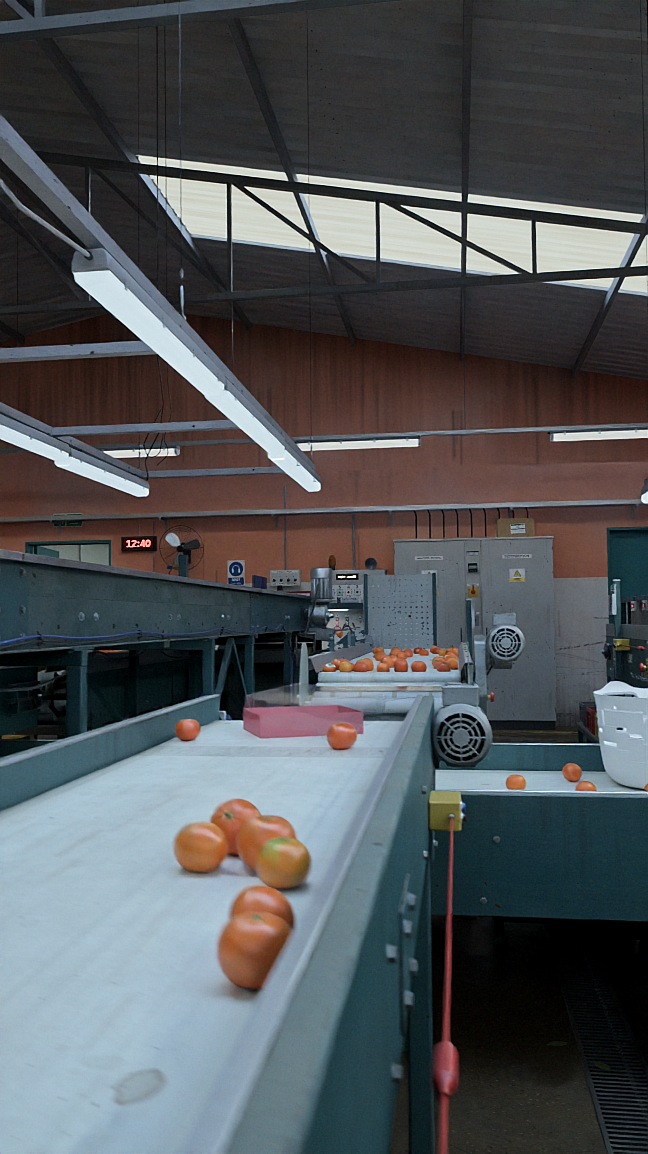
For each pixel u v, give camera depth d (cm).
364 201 985.8
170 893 88.2
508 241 1020.7
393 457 1482.4
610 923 332.5
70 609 239.8
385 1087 73.3
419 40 687.1
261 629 472.7
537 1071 243.2
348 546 1053.7
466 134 782.1
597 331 1214.3
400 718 339.3
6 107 921.9
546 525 1022.9
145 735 187.9
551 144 797.1
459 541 996.2
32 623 218.2
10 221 1181.5
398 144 846.1
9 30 513.1
